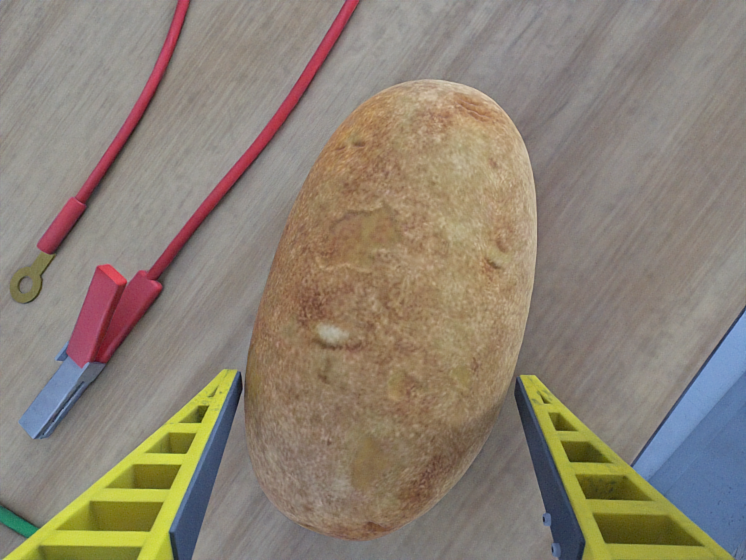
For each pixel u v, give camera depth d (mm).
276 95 236
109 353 230
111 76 257
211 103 242
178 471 132
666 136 197
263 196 229
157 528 116
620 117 202
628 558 111
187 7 251
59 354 227
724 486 643
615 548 112
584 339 193
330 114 228
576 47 210
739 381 732
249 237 228
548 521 134
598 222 198
